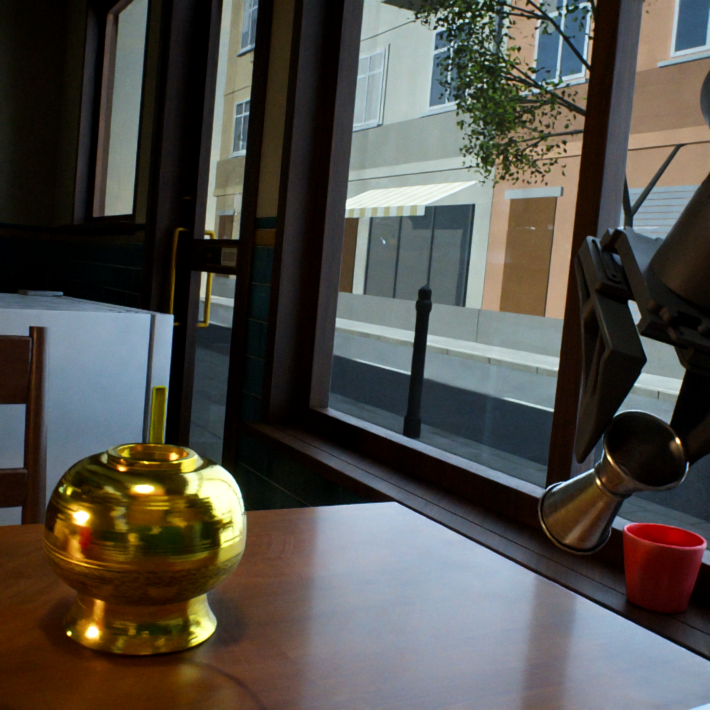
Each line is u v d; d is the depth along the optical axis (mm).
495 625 524
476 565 635
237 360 2394
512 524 1467
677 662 491
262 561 603
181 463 459
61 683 405
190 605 461
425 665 460
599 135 1359
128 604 438
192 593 443
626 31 1342
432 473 1718
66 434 1505
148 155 3314
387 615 525
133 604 437
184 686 414
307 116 2177
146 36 3412
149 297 3213
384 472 1780
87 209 4550
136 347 1581
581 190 1390
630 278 446
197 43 3176
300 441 2029
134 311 1634
